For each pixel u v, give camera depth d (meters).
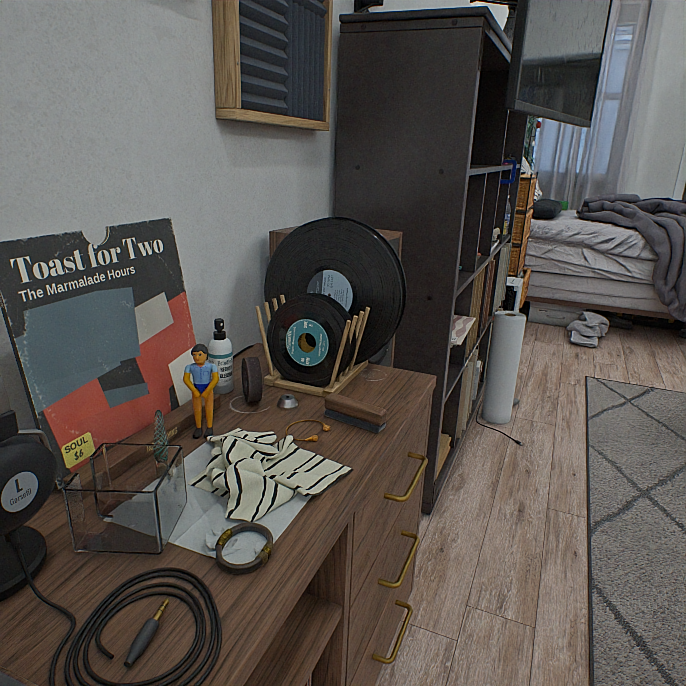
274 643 0.710
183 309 0.914
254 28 1.084
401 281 1.061
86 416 0.735
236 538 0.626
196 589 0.560
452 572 1.585
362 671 0.940
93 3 0.787
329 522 0.668
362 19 1.434
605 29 2.088
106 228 0.773
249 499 0.683
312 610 0.763
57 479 0.695
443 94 1.421
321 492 0.722
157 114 0.938
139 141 0.910
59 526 0.644
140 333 0.825
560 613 1.457
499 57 1.757
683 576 1.594
